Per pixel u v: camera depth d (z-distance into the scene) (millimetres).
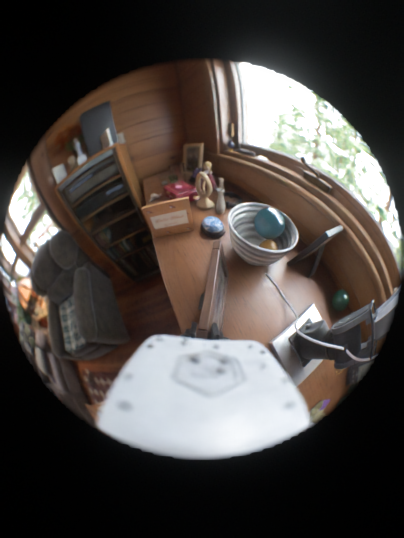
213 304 163
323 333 118
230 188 601
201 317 150
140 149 706
